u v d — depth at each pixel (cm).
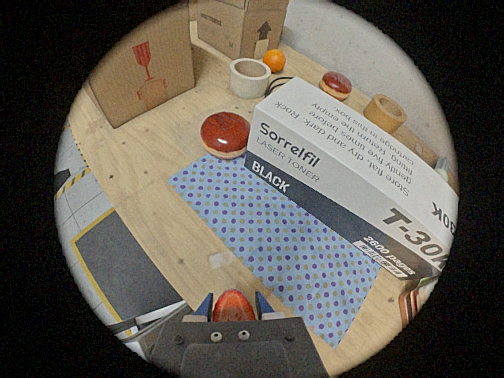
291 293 23.1
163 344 7.8
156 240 23.3
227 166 30.4
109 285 86.0
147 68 27.1
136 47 23.0
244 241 25.2
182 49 29.5
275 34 45.4
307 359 7.4
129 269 92.2
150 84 29.6
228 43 43.3
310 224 28.1
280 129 20.0
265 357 6.2
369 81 48.7
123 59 22.8
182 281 21.7
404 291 25.4
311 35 51.0
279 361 6.0
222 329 9.2
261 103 20.2
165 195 26.4
